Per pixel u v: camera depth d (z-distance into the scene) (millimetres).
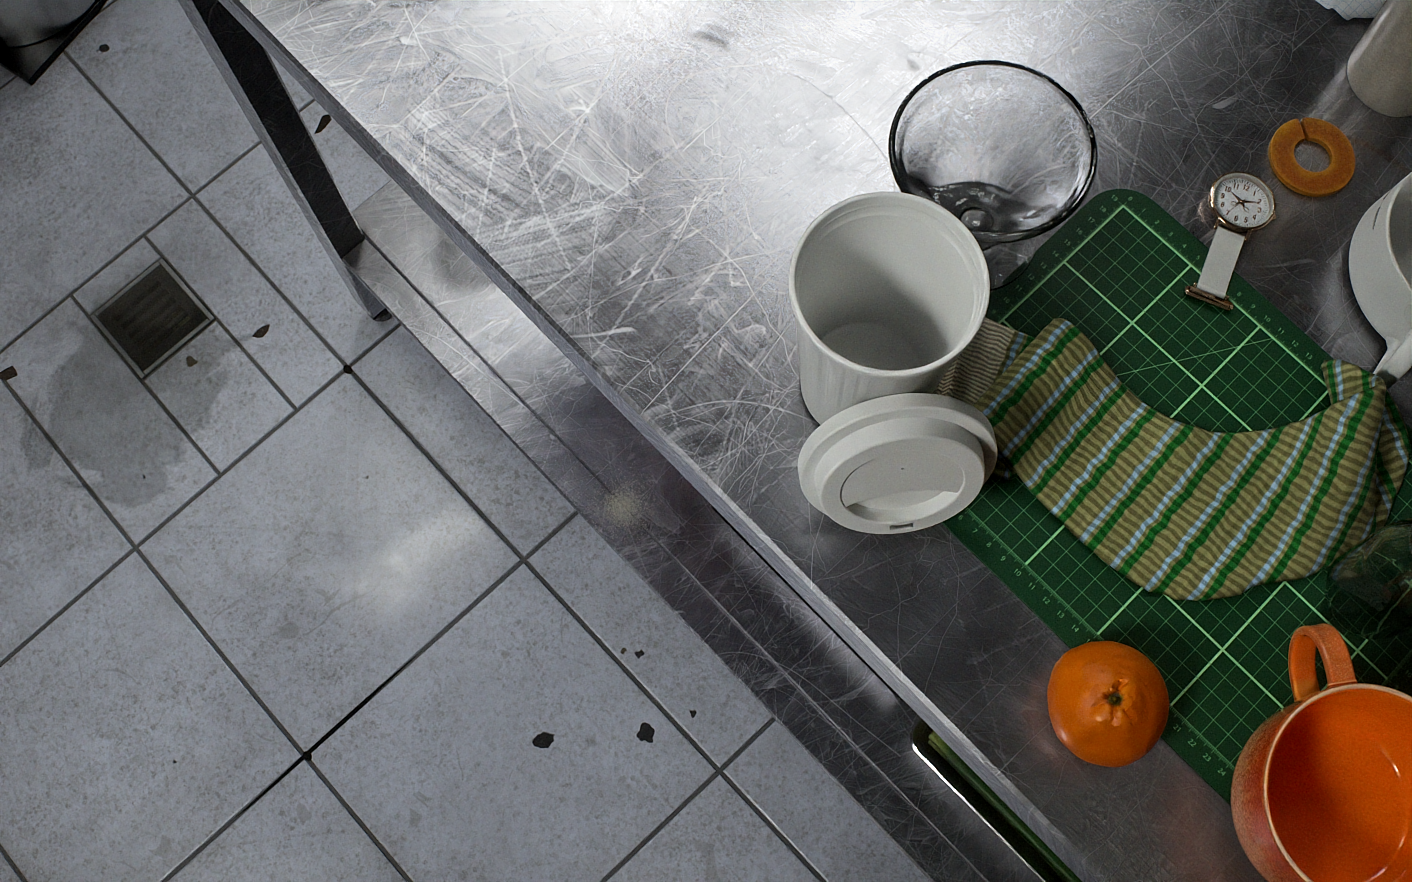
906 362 760
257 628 1658
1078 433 740
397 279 1576
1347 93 816
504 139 818
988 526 734
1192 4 837
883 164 807
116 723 1626
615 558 1675
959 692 711
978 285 649
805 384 722
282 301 1792
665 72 829
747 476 750
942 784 1388
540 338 1549
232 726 1622
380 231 1596
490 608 1660
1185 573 719
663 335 776
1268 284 777
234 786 1600
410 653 1645
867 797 1386
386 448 1726
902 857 1558
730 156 810
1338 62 822
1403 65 768
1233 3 837
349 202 1835
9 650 1656
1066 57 827
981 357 759
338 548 1687
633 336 776
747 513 743
